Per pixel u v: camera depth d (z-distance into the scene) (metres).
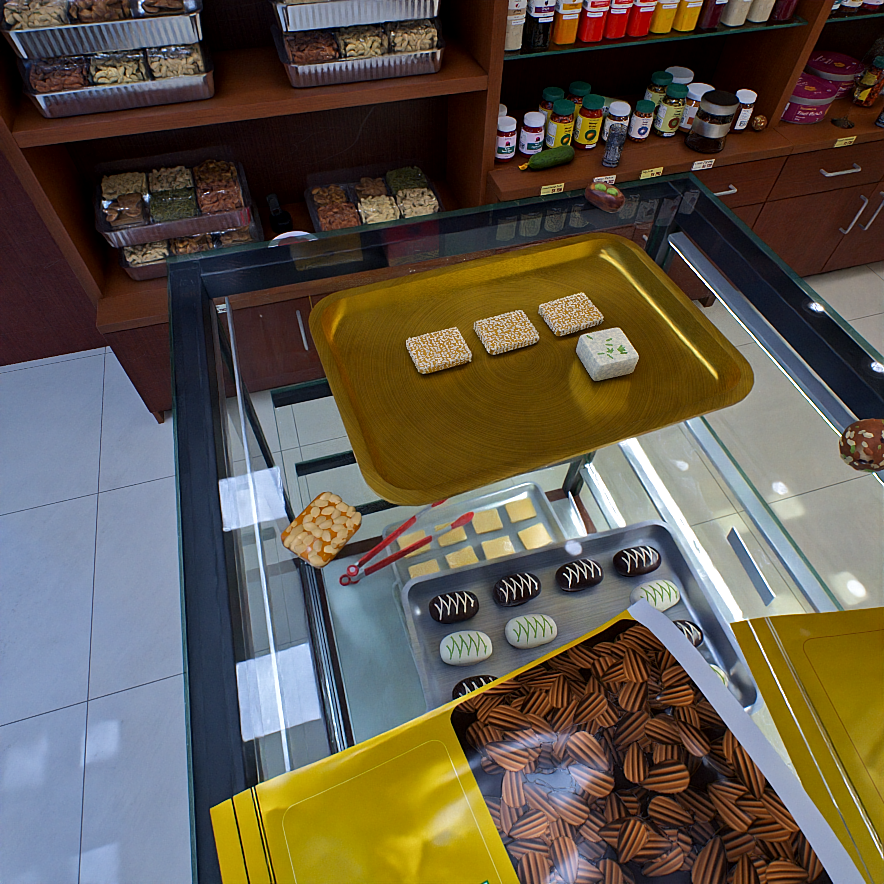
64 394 1.989
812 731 0.343
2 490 1.761
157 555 1.642
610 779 0.280
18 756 1.342
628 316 0.560
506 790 0.288
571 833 0.270
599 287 0.585
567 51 1.481
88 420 1.923
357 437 0.445
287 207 1.883
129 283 1.650
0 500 1.741
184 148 1.674
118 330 1.575
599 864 0.262
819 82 1.851
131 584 1.591
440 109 1.802
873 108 1.912
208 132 1.660
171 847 1.244
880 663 0.351
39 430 1.897
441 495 0.416
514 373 0.514
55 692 1.425
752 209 1.924
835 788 0.325
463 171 1.801
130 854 1.236
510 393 0.501
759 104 1.830
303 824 0.307
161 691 1.429
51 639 1.500
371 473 0.426
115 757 1.343
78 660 1.470
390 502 0.416
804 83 1.845
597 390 0.504
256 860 0.304
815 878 0.256
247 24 1.491
